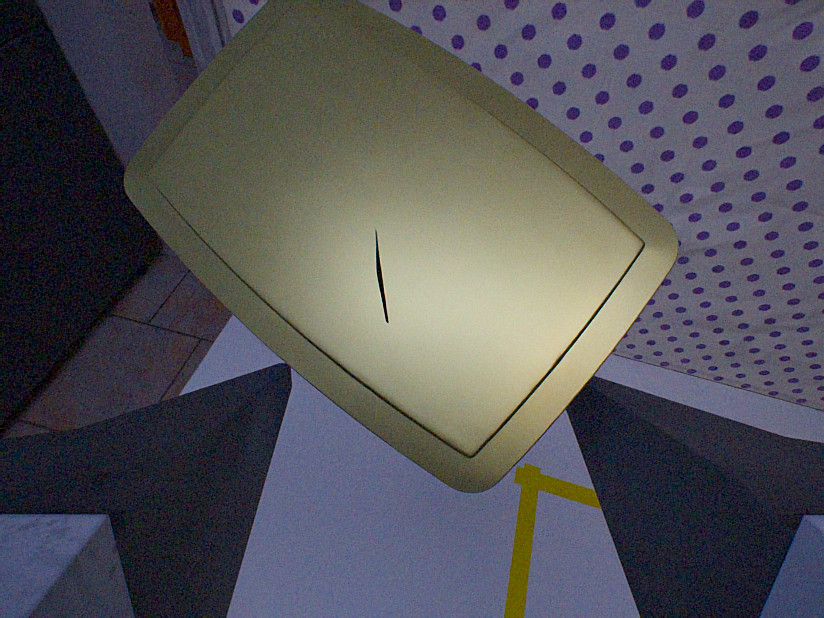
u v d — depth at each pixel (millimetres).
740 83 251
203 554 57
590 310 77
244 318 85
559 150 83
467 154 83
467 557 338
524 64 272
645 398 81
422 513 354
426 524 349
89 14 893
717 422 69
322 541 336
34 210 987
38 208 994
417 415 78
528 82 279
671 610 61
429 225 82
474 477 76
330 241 84
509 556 341
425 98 86
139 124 1081
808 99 248
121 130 1110
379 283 82
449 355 78
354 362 80
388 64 88
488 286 79
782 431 426
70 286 1125
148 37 994
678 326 407
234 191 88
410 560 334
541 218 80
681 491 60
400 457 378
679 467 60
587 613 324
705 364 437
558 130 83
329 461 371
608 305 78
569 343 76
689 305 385
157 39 1019
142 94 1017
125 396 1187
